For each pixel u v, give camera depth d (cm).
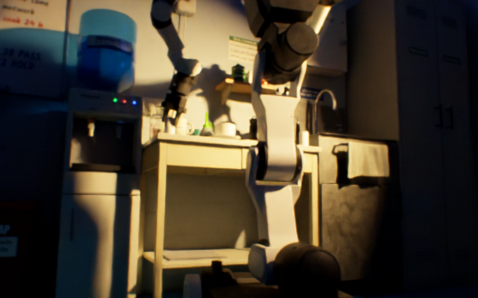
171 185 207.3
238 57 232.2
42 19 188.1
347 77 262.8
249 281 141.9
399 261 206.8
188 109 215.8
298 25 118.5
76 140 167.2
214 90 223.7
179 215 207.3
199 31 223.7
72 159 165.7
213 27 227.7
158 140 161.1
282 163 130.9
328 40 243.3
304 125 246.3
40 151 182.9
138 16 209.6
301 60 121.0
